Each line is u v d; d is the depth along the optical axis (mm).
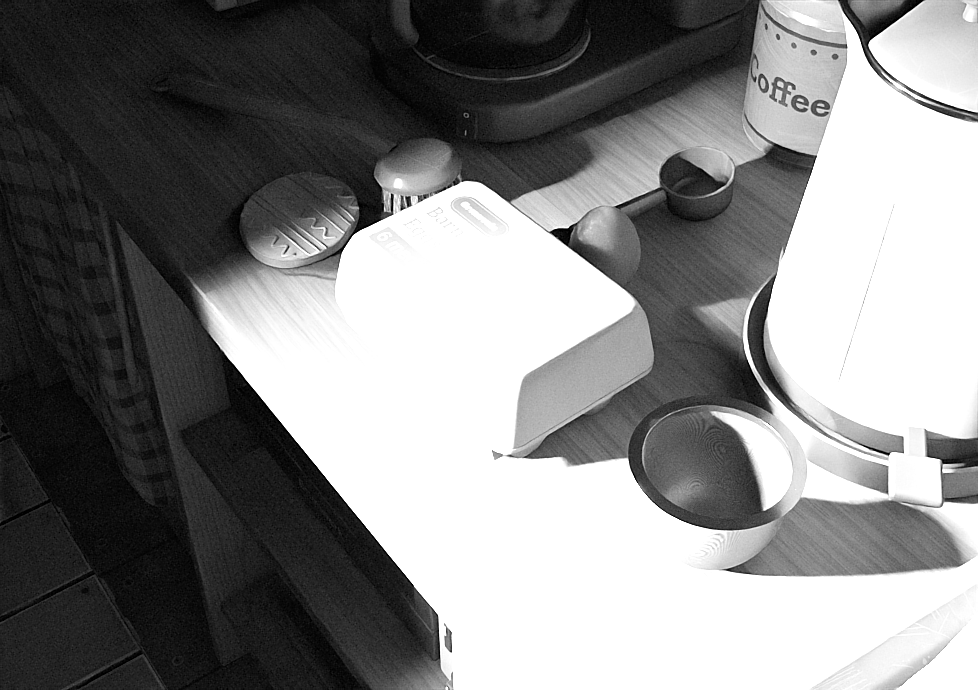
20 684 1494
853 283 650
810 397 702
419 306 693
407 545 678
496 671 643
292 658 1386
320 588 1120
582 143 925
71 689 1492
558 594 649
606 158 912
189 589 1588
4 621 1556
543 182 892
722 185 873
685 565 662
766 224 859
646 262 832
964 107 574
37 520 1665
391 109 956
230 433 1249
